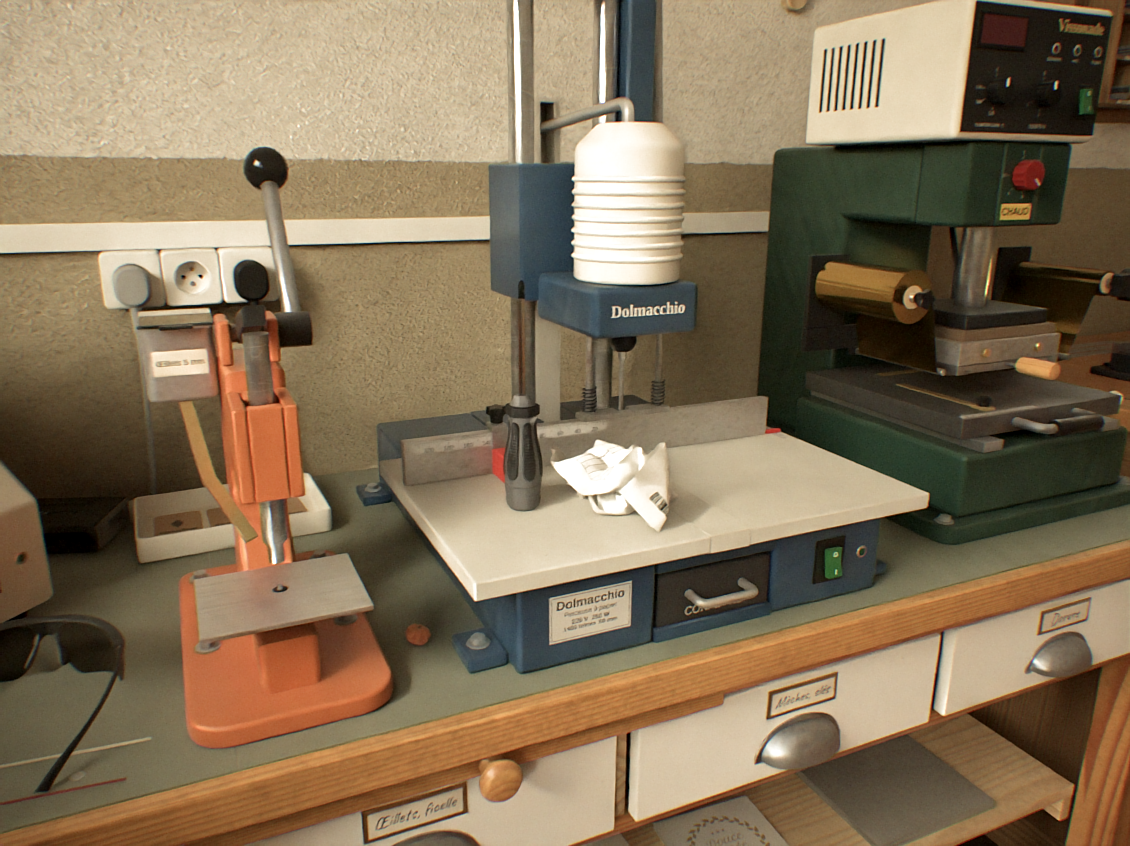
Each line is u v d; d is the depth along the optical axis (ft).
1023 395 3.416
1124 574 3.115
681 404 4.701
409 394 4.033
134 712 2.114
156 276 3.317
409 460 2.698
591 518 2.473
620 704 2.265
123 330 3.459
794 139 4.566
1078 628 3.231
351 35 3.532
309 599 2.098
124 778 1.876
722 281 4.607
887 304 3.082
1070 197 5.570
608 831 2.484
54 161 3.216
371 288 3.832
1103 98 5.067
